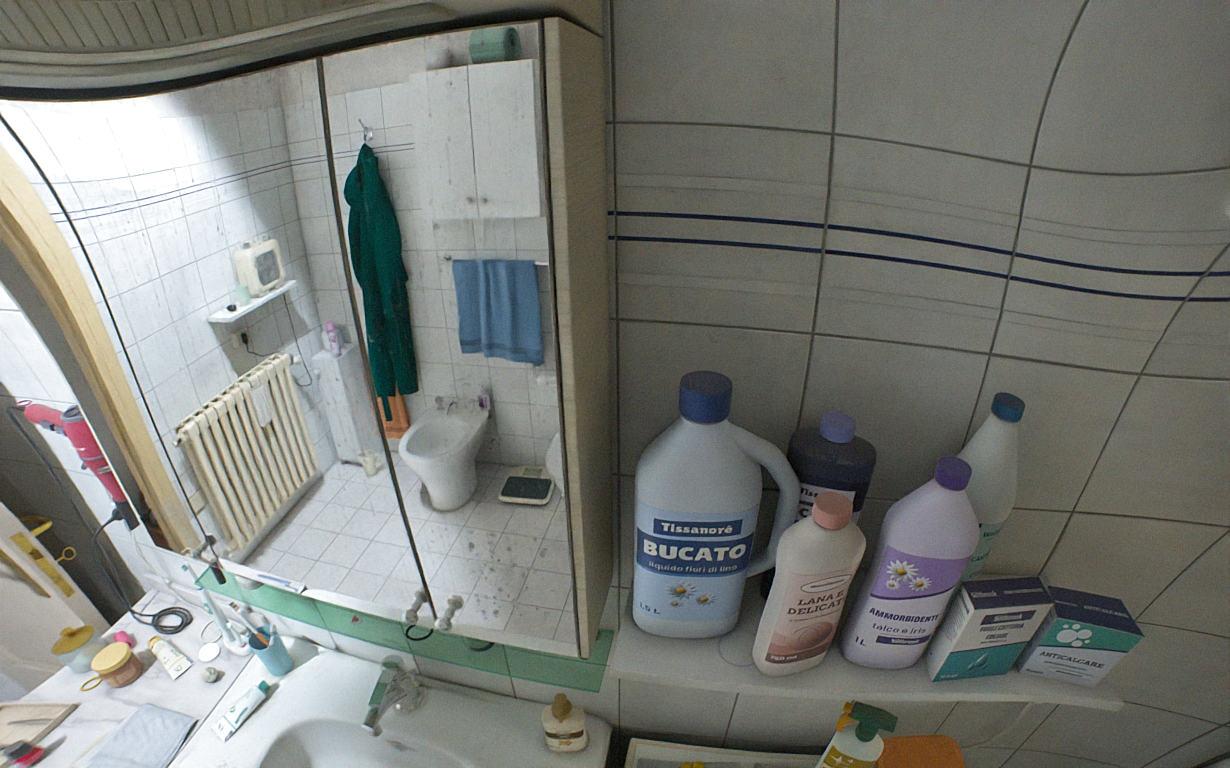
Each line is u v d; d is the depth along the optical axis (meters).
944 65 0.399
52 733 0.882
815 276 0.532
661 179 0.515
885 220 0.487
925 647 0.575
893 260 0.504
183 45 0.327
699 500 0.514
